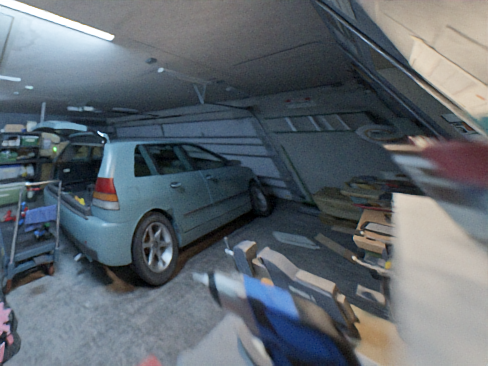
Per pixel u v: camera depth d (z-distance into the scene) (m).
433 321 0.123
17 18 1.331
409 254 0.192
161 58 2.060
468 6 0.283
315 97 3.222
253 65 2.286
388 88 1.329
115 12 1.293
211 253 1.746
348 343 0.254
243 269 0.583
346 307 0.436
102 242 1.365
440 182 0.211
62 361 0.913
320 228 2.198
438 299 0.140
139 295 1.290
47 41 1.676
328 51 1.921
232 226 2.263
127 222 1.467
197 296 1.278
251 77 2.755
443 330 0.118
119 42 1.704
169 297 1.272
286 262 0.546
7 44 1.701
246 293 0.320
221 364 0.369
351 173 2.741
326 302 0.449
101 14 1.313
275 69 2.430
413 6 0.390
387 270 0.492
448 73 0.487
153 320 1.113
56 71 2.438
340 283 1.380
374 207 1.091
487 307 0.133
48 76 2.635
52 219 1.585
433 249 0.201
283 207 2.850
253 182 2.763
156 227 1.676
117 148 1.984
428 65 0.544
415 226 0.251
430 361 0.102
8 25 1.418
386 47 0.721
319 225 2.271
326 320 0.277
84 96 3.944
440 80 0.559
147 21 1.397
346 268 1.535
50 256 1.498
